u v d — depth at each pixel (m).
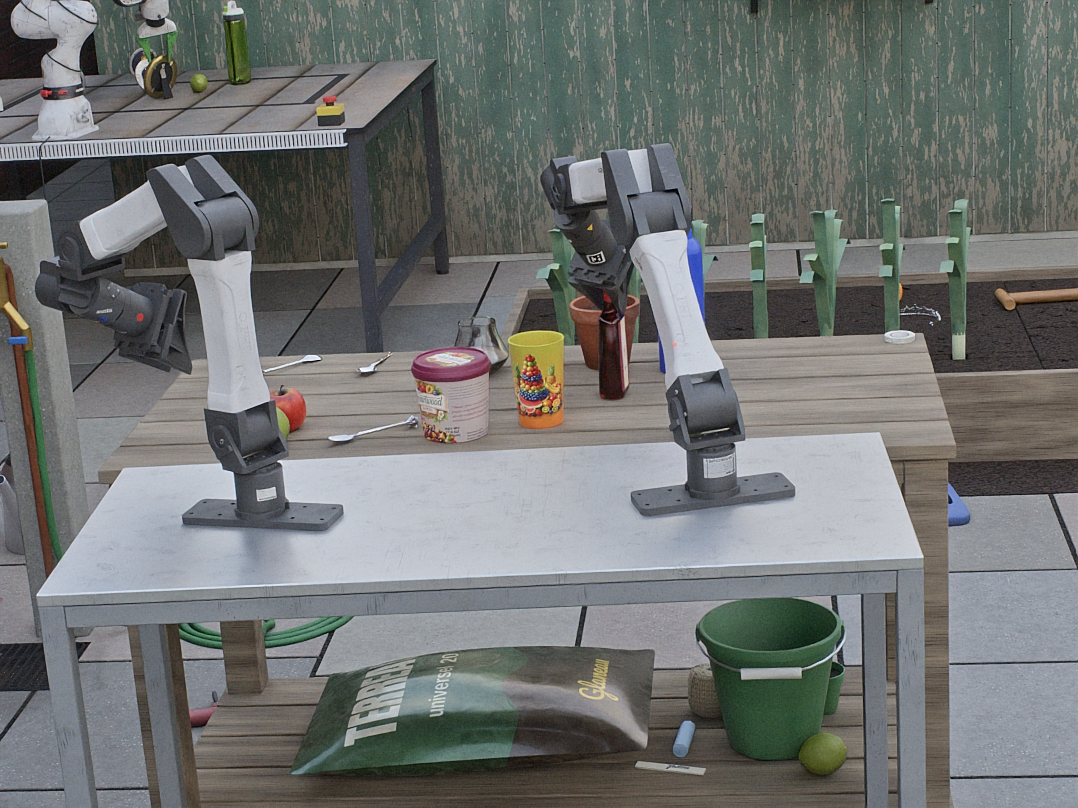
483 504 2.699
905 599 2.456
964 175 7.446
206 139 6.185
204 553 2.598
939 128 7.404
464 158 7.594
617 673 3.362
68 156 6.251
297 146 6.164
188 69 7.589
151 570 2.555
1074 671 4.144
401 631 4.542
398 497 2.745
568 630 4.489
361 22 7.480
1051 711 3.987
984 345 5.605
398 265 6.801
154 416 3.233
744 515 2.601
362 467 2.869
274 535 2.641
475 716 3.239
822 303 5.485
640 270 2.717
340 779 3.312
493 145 7.569
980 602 4.491
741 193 7.540
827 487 2.677
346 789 3.279
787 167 7.495
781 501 2.639
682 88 7.445
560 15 7.407
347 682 3.459
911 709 2.497
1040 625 4.360
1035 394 5.261
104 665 4.473
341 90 6.837
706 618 3.322
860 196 7.503
